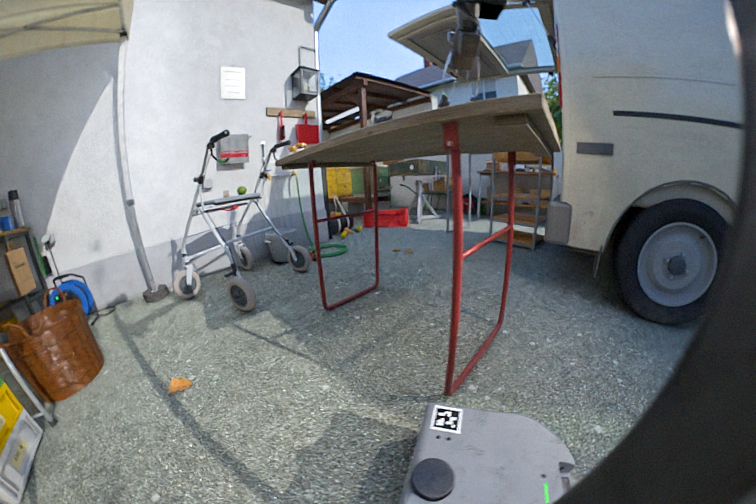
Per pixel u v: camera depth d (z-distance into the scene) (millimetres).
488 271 1475
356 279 1493
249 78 1553
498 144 596
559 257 1622
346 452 462
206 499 300
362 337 921
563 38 635
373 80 2992
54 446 227
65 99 624
